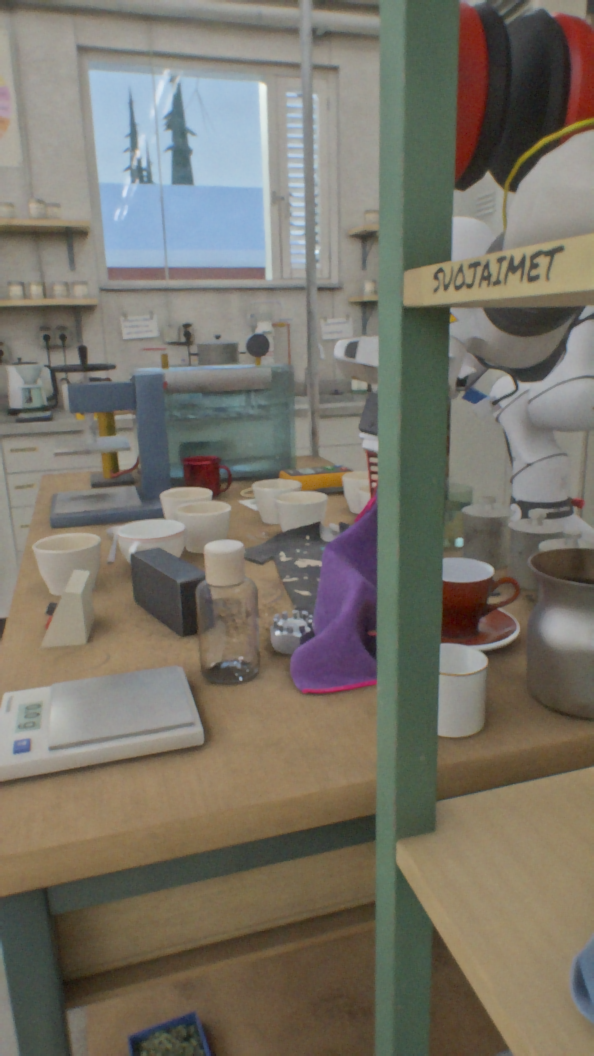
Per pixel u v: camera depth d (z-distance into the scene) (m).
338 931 0.660
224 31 3.246
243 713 0.673
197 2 3.100
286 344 3.680
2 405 3.345
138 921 0.612
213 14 3.136
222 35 3.248
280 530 1.288
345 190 3.574
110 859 0.520
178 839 0.532
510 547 0.983
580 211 0.278
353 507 1.391
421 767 0.448
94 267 3.334
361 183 3.587
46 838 0.512
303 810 0.558
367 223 3.505
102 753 0.589
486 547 1.044
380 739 0.461
